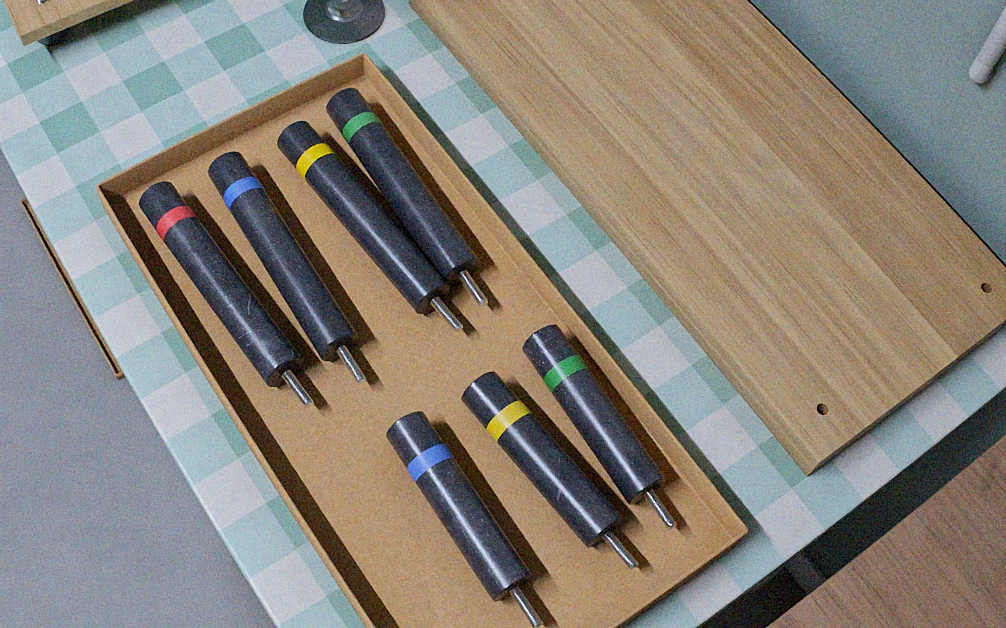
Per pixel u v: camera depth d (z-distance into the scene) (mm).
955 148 925
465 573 782
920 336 863
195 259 846
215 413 827
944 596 695
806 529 816
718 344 853
